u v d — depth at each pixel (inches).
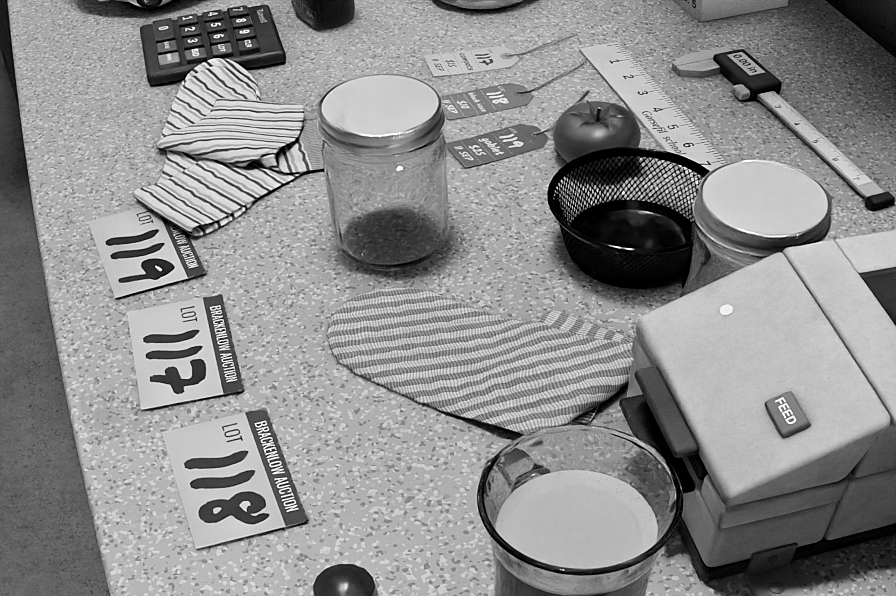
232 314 29.55
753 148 34.19
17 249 75.39
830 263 23.50
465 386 27.45
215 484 25.63
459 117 35.42
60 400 65.67
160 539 24.57
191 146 33.81
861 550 23.94
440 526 24.77
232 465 26.02
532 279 30.26
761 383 22.17
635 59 37.78
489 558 24.15
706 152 33.88
